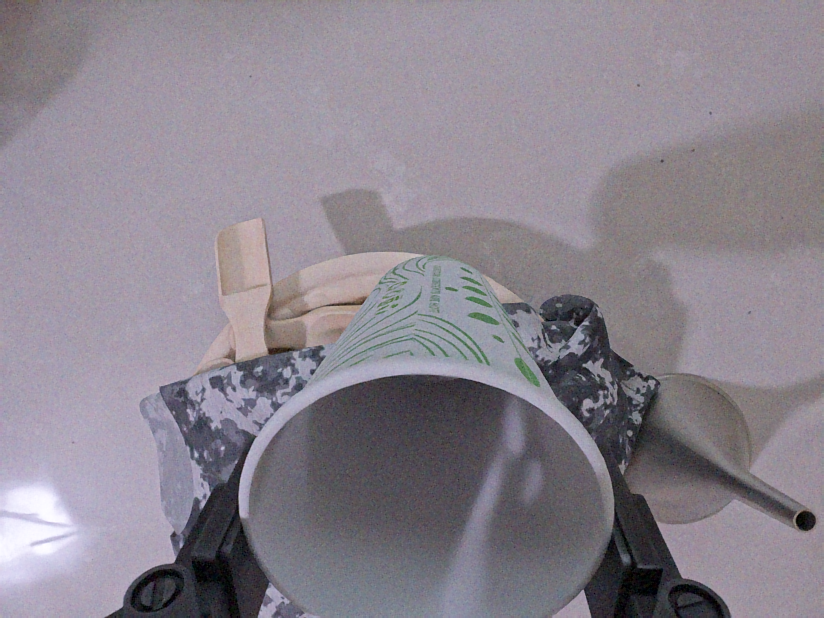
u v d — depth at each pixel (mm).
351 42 353
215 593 107
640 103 354
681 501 316
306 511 139
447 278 169
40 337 353
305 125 353
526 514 145
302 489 140
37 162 353
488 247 354
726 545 355
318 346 265
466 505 161
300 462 141
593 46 353
